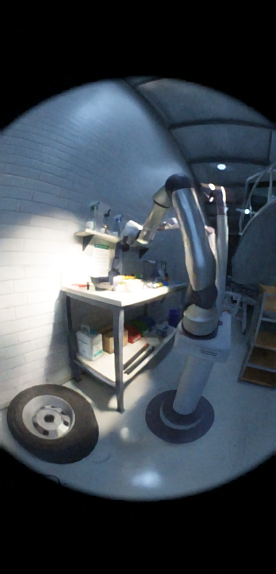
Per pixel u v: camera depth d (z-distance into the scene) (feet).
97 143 2.957
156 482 0.741
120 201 4.590
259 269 6.361
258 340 3.388
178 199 1.213
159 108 4.649
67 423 1.986
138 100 3.278
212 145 7.997
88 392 3.221
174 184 1.148
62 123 1.613
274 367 2.717
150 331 5.642
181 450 1.532
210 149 8.696
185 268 12.833
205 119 4.872
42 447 0.843
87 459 1.162
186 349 1.653
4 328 1.987
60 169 2.406
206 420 2.186
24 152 1.359
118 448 1.610
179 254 10.872
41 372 2.737
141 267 6.385
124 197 4.723
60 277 3.212
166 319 9.984
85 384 3.523
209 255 1.302
